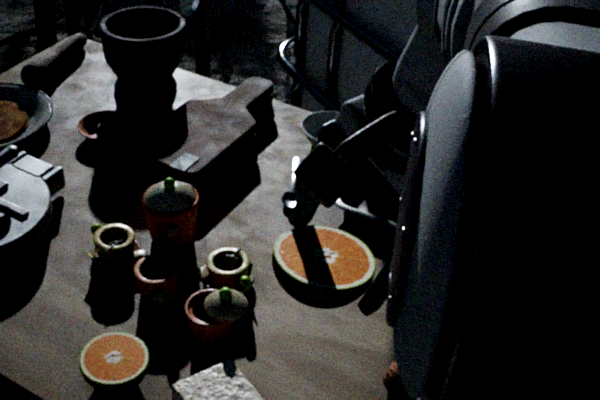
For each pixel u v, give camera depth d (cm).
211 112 122.1
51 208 103.3
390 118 42.5
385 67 47.0
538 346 11.3
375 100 44.0
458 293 11.8
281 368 87.5
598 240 10.9
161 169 111.3
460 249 12.4
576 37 15.7
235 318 86.3
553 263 10.9
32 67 129.8
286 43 192.6
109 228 99.0
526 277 11.0
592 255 10.9
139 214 107.4
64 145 119.6
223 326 86.8
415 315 12.3
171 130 117.3
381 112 43.6
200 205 109.9
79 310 92.3
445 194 11.6
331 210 111.0
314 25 173.4
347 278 55.5
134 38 134.4
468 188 11.4
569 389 11.7
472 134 11.7
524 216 11.0
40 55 142.8
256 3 345.1
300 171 41.4
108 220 105.9
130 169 114.8
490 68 12.2
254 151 121.5
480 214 11.1
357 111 48.0
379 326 93.7
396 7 145.0
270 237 105.4
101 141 119.4
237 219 108.0
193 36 314.7
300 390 85.2
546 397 11.9
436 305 11.7
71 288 95.1
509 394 11.9
